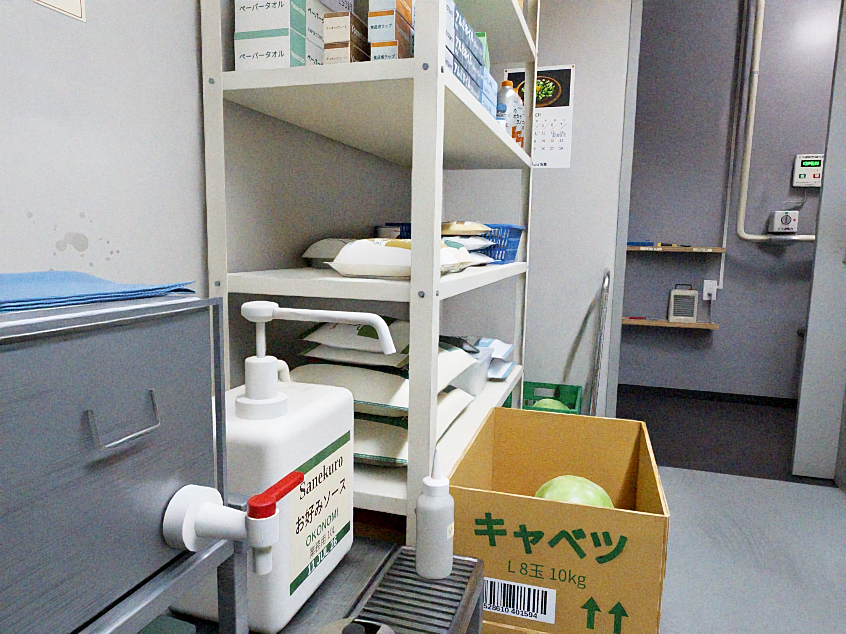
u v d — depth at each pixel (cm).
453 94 102.9
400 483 108.9
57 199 80.1
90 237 85.5
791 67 334.1
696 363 367.9
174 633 72.3
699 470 254.0
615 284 248.4
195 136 105.6
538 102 249.3
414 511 101.6
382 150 169.8
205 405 54.1
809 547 191.0
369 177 182.0
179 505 49.6
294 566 78.1
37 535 38.5
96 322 41.2
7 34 72.3
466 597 86.2
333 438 87.4
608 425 144.0
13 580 37.1
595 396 213.2
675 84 352.6
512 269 177.0
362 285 100.1
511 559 100.7
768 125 340.9
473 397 154.0
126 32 89.6
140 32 92.2
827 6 325.8
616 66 238.7
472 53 118.6
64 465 40.1
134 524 46.6
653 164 361.5
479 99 135.2
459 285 114.3
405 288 97.8
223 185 105.5
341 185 163.5
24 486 37.4
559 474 148.9
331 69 97.0
